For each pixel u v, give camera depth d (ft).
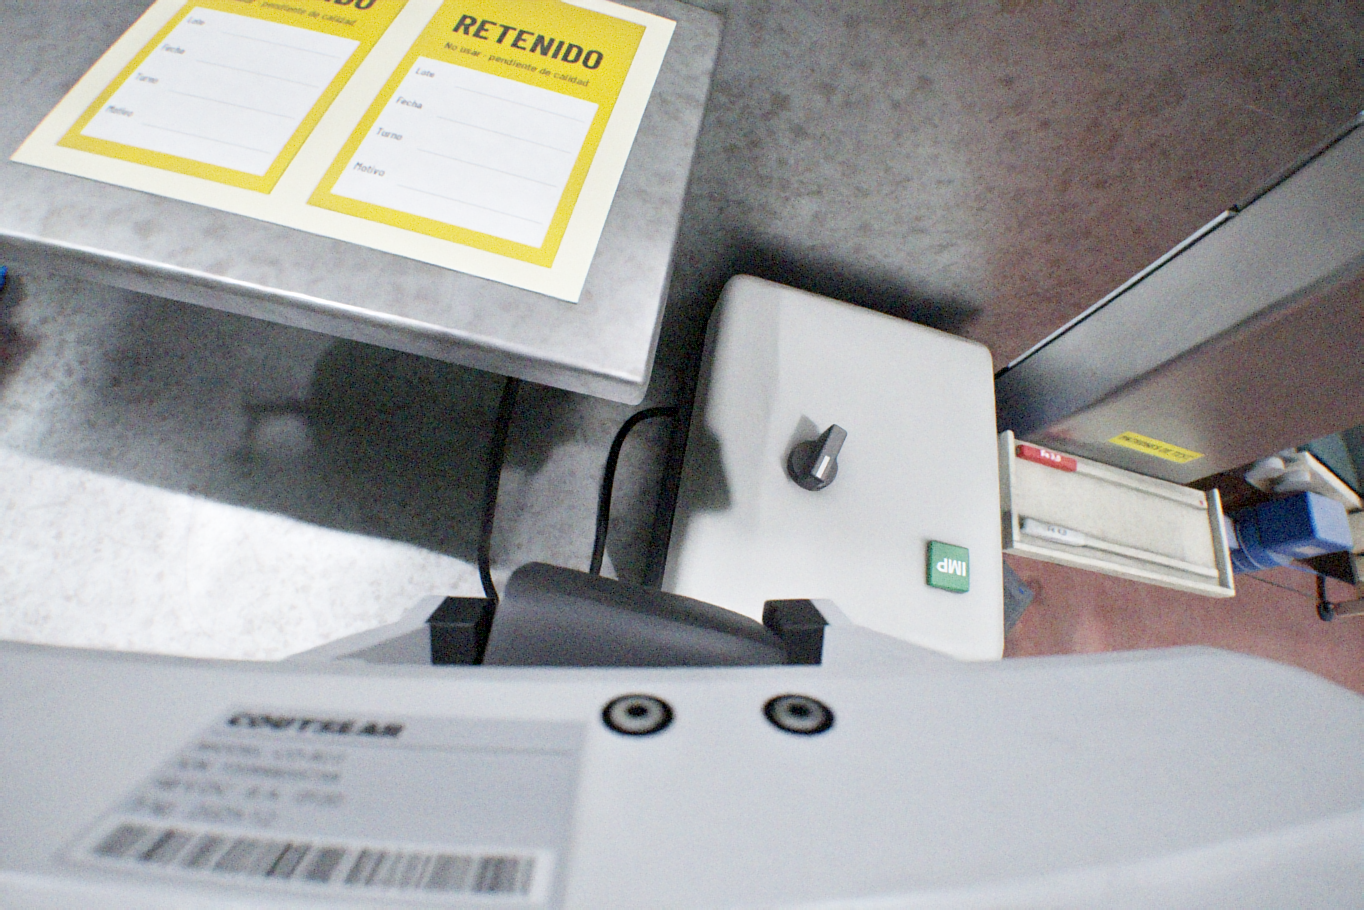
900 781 0.170
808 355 0.983
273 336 1.297
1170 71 0.606
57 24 0.468
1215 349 1.475
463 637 0.337
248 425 1.217
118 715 0.172
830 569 0.857
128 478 1.123
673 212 0.527
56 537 1.051
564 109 0.540
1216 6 0.530
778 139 0.811
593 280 0.484
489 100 0.525
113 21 0.482
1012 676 0.234
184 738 0.166
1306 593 5.339
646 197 0.527
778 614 0.374
